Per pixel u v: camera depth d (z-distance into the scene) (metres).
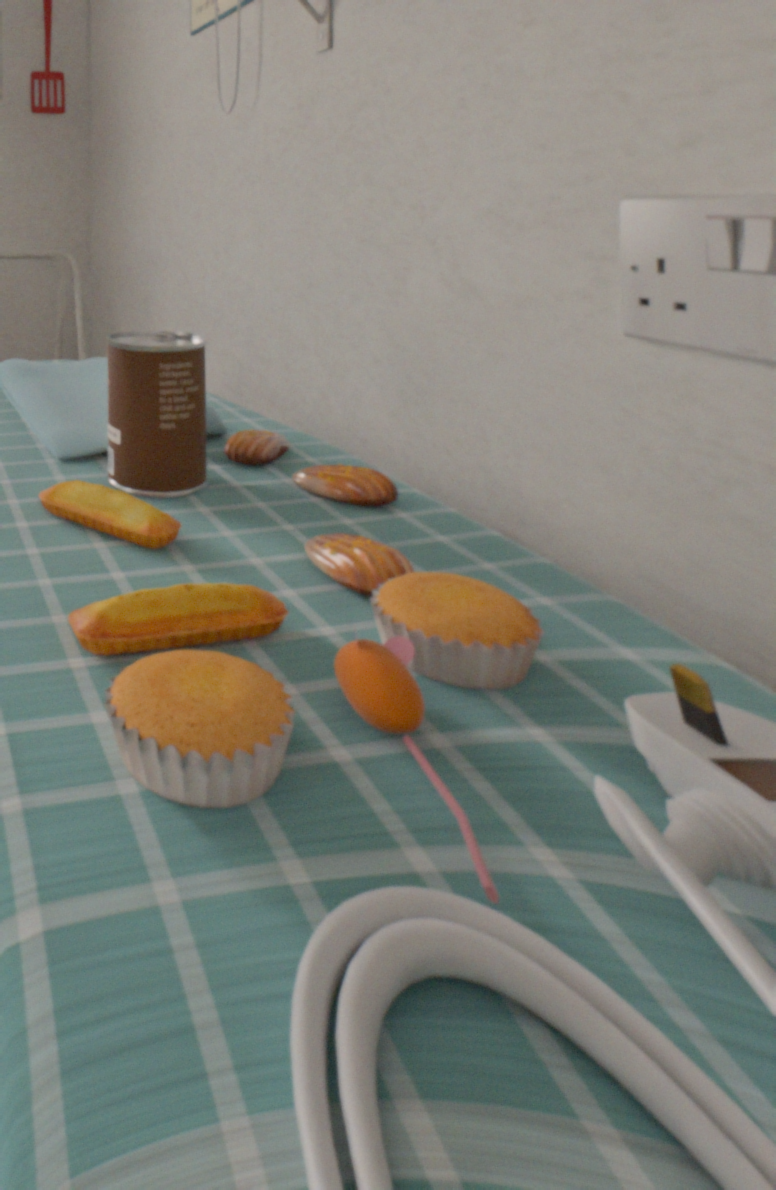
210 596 0.384
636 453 0.486
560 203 0.546
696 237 0.439
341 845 0.262
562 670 0.357
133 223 1.551
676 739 0.291
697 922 0.267
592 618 0.401
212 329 1.164
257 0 1.015
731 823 0.275
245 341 1.053
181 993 0.222
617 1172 0.218
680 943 0.260
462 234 0.646
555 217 0.550
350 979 0.221
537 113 0.566
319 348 0.868
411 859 0.260
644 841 0.261
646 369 0.479
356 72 0.796
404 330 0.722
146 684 0.306
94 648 0.367
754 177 0.421
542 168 0.562
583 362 0.525
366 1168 0.199
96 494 0.523
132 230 1.558
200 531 0.519
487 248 0.617
